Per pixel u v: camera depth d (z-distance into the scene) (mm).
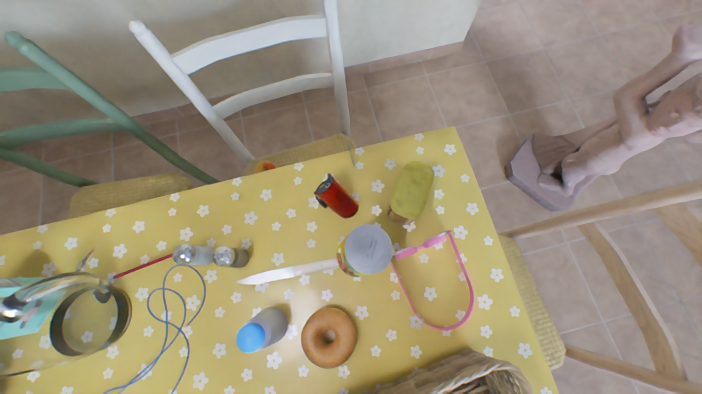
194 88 629
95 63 1083
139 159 1420
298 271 527
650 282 1223
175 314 520
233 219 566
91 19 934
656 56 1524
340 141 934
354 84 1513
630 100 841
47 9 880
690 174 1347
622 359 1149
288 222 562
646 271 1235
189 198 579
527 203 1324
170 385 490
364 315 514
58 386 494
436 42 1443
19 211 1359
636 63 1515
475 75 1515
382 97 1488
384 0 1136
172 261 546
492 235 548
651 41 1550
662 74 758
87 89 595
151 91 1277
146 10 947
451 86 1499
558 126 1427
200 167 1403
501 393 438
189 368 496
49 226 569
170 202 578
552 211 1314
